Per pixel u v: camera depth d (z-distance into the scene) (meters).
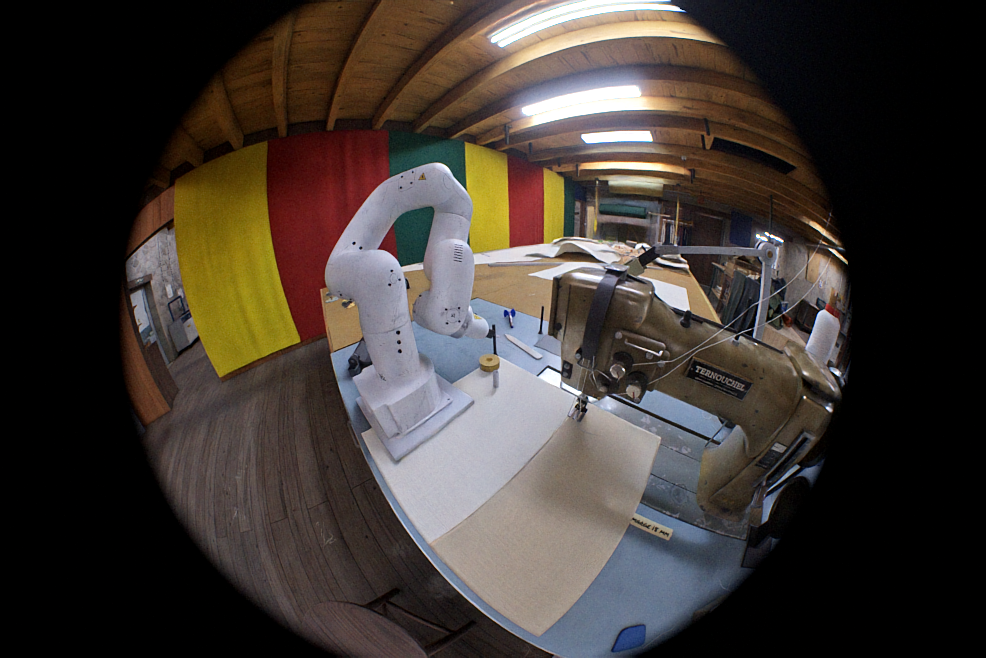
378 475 0.243
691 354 0.151
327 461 0.889
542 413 0.355
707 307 0.765
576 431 0.309
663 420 0.294
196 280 0.807
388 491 0.222
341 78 0.681
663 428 0.273
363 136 1.738
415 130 2.113
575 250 2.134
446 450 0.294
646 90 0.884
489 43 0.722
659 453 0.232
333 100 0.926
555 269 1.442
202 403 0.834
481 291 1.018
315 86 0.701
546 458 0.271
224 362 1.245
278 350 1.825
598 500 0.196
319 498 0.661
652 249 0.293
